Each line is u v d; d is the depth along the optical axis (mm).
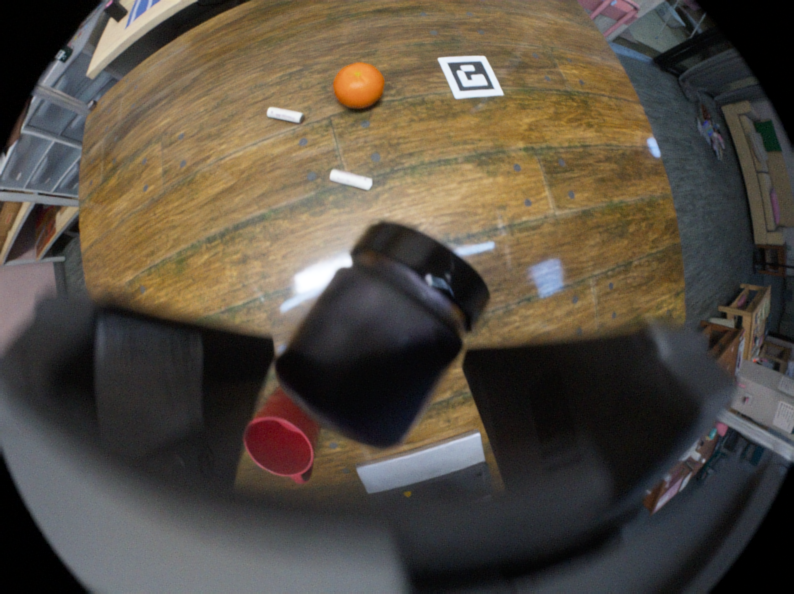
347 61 303
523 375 75
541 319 377
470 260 357
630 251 377
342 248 343
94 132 258
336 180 320
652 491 1141
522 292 369
